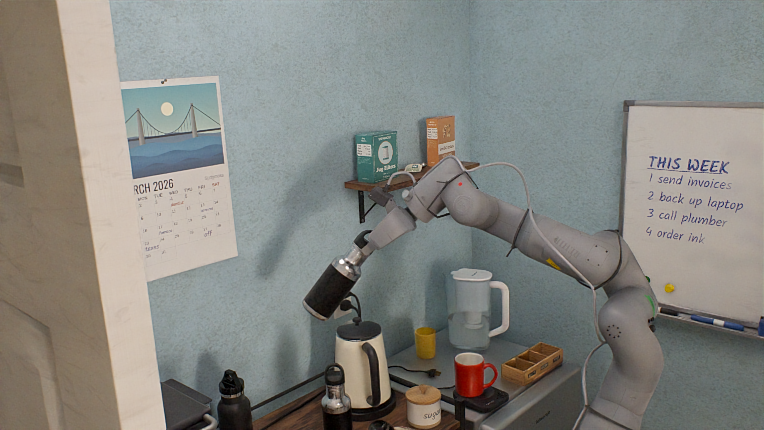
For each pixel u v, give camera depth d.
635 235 1.970
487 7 2.173
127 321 0.482
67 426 0.574
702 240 1.841
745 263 1.776
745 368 1.844
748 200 1.740
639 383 1.175
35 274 0.552
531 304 2.291
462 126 2.282
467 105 2.287
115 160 0.459
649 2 1.823
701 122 1.780
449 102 2.212
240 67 1.602
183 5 1.473
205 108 1.544
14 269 0.588
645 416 2.082
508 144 2.224
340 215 1.913
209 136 1.560
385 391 1.730
